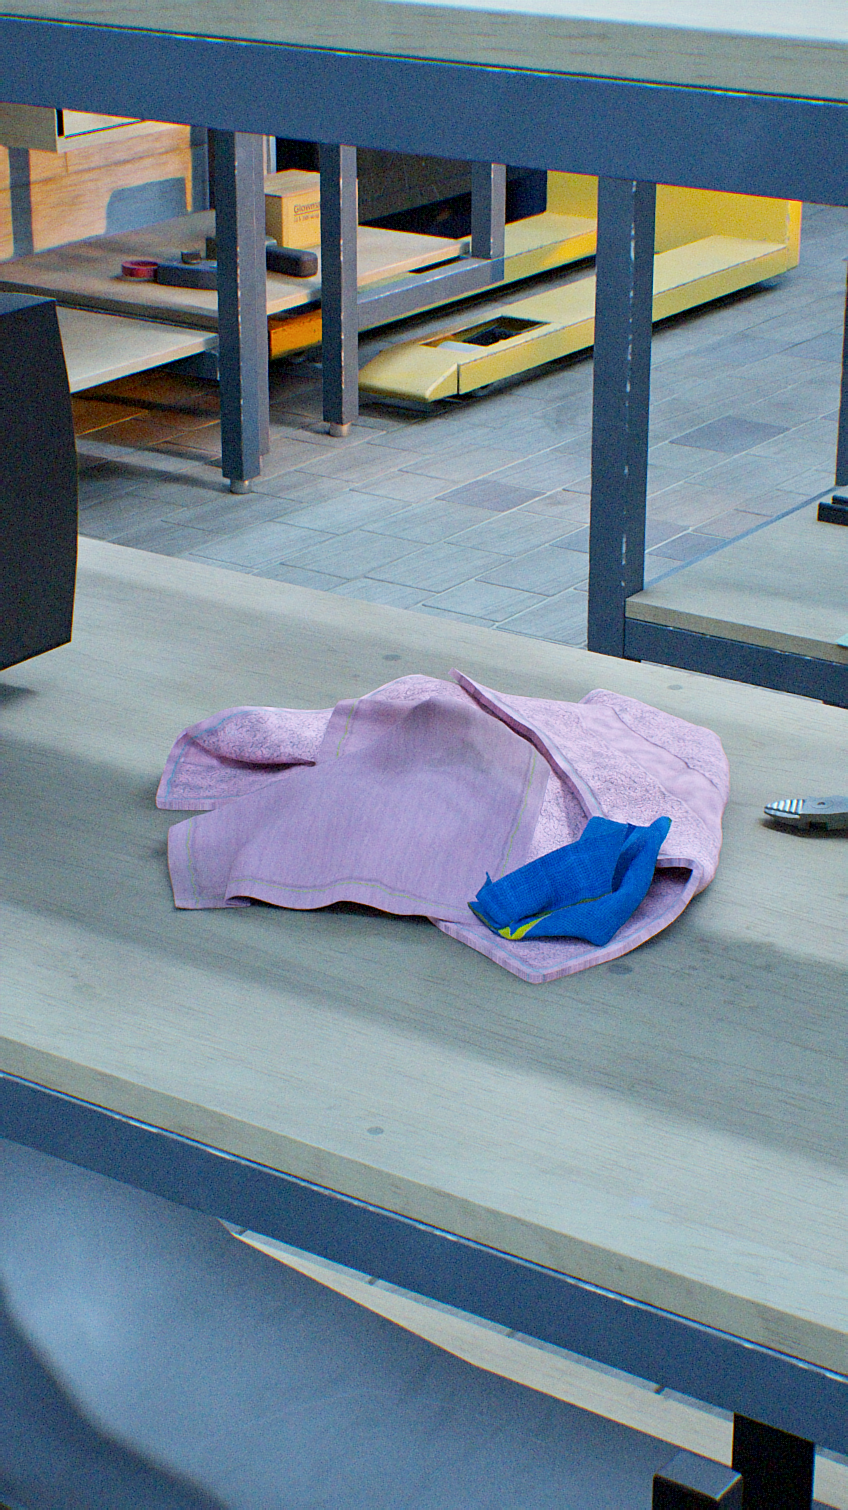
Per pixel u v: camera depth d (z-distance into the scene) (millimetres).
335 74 946
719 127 872
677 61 875
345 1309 1776
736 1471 1621
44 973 1244
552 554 3814
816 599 2707
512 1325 1074
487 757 1368
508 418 4450
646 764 1394
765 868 1348
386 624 1669
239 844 1362
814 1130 1117
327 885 1302
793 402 4540
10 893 1321
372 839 1306
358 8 935
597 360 2643
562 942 1263
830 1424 1002
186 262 4303
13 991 1228
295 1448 1687
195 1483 1652
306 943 1272
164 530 3913
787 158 862
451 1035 1190
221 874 1338
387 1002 1218
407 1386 1733
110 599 1710
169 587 1731
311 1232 1120
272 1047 1180
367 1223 1101
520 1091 1146
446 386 4409
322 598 1712
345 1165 1101
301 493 4075
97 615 1683
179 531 3909
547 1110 1131
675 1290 1026
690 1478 1519
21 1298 1750
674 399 4557
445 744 1376
